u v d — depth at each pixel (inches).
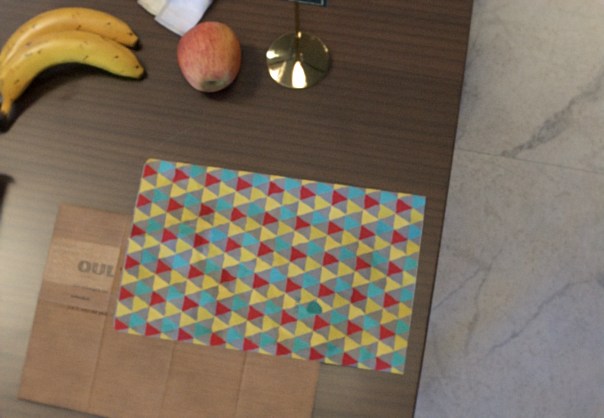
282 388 42.37
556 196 75.26
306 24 46.74
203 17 46.88
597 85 77.52
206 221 44.21
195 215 44.29
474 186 75.50
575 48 78.32
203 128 45.49
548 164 75.90
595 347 72.34
